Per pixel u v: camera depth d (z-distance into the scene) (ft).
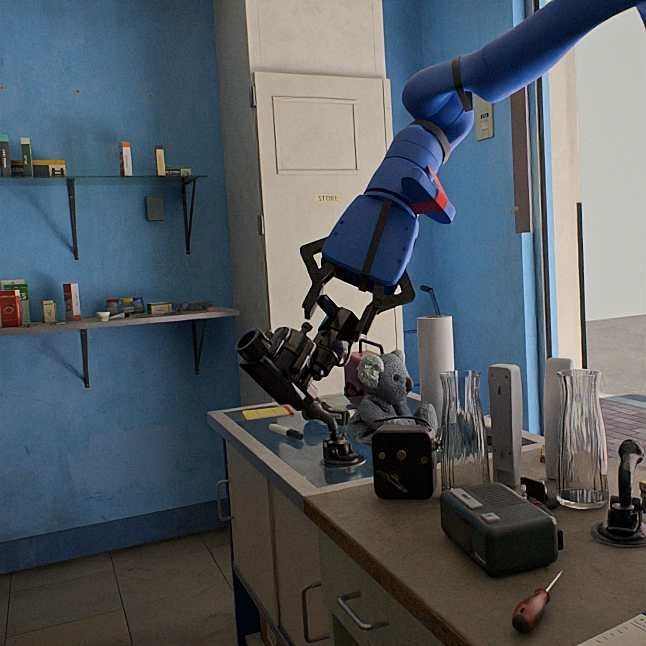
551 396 4.064
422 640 2.954
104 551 11.088
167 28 11.152
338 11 10.380
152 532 11.389
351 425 5.119
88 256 10.803
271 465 4.682
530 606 2.534
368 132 10.527
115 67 10.850
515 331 11.211
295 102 10.025
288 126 9.996
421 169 2.813
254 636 6.566
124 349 11.085
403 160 2.981
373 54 10.648
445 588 2.880
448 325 5.400
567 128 11.154
